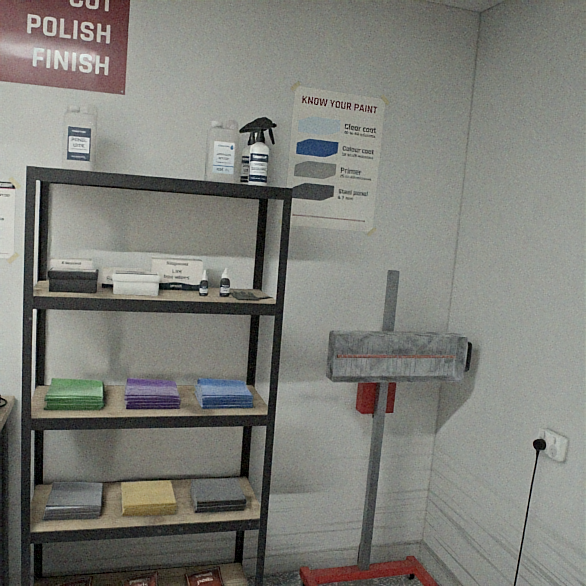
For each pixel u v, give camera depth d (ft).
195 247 8.352
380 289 9.214
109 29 7.642
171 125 8.032
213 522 7.546
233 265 8.535
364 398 8.768
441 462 9.635
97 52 7.643
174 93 7.984
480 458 8.622
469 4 8.751
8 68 7.386
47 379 8.055
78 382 7.589
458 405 9.237
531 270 7.728
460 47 9.013
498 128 8.516
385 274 9.201
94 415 7.015
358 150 8.798
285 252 7.286
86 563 8.559
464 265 9.238
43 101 7.558
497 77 8.573
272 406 7.523
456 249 9.474
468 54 9.065
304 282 8.862
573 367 6.939
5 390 7.925
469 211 9.159
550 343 7.331
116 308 6.849
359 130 8.759
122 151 7.908
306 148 8.581
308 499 9.389
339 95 8.602
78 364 8.140
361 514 9.692
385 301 8.603
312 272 8.874
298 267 8.804
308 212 8.724
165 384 7.861
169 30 7.851
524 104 7.972
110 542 8.613
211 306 7.148
